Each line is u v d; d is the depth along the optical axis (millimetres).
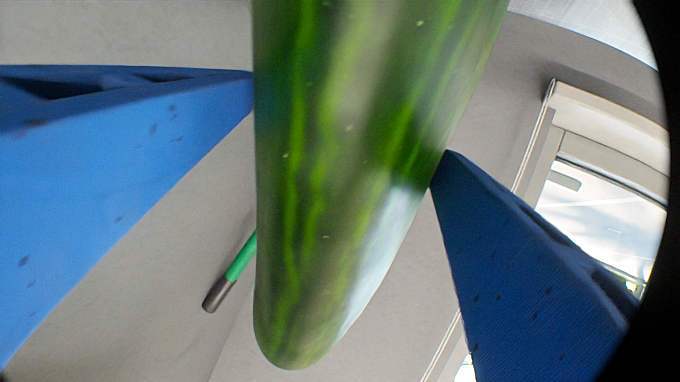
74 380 293
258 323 96
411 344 561
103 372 333
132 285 329
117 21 208
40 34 168
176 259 386
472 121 586
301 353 87
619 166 548
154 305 380
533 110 554
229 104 55
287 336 82
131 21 217
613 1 163
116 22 208
